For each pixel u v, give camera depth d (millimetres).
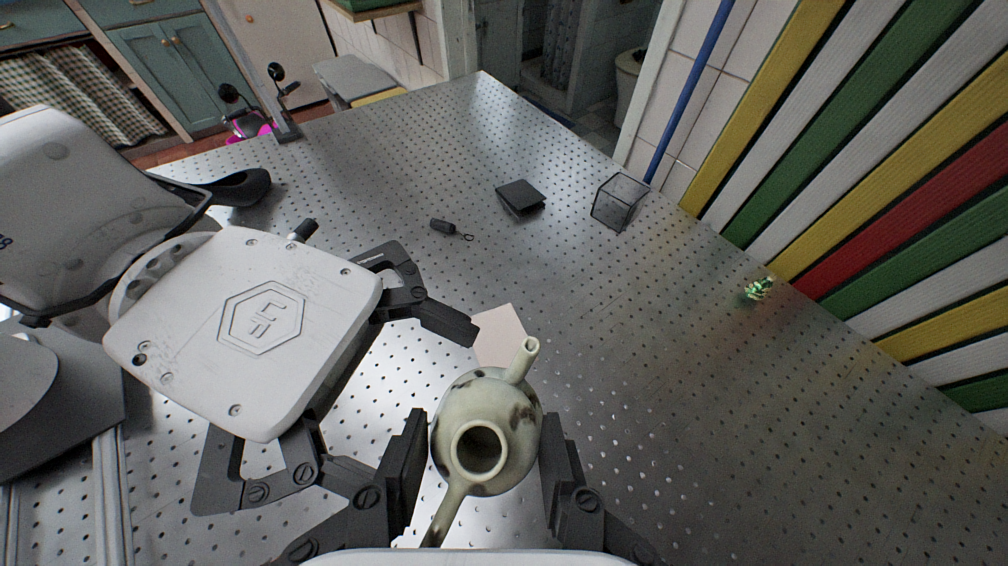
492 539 386
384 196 717
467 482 144
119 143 2030
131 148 2082
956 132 446
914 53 439
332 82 1745
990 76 402
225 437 154
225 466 150
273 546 375
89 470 410
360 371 496
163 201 167
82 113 1846
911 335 606
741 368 518
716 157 707
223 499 144
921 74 447
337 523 106
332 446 440
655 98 773
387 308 197
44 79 1684
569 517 108
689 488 422
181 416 451
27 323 136
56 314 142
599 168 799
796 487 426
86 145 128
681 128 763
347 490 155
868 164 537
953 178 473
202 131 2245
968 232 484
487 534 389
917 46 434
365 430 449
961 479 436
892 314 617
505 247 645
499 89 1009
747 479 430
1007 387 537
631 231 681
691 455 448
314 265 180
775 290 610
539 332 542
